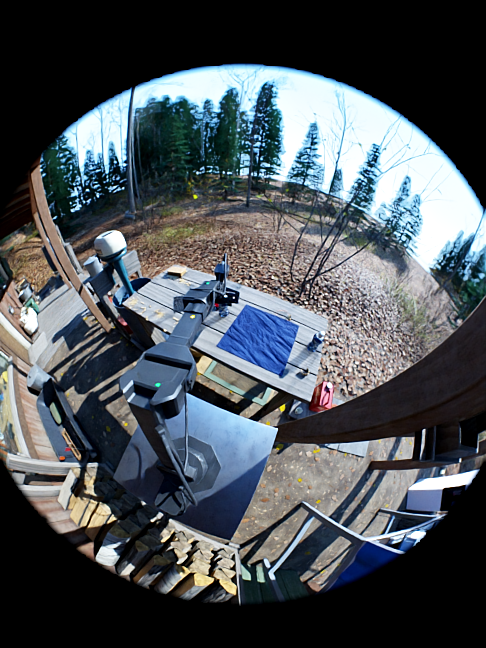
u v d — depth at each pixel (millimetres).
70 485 256
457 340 74
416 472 609
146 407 165
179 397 187
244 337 654
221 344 626
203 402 534
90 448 676
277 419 1170
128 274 1107
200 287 401
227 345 625
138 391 183
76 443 722
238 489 355
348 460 914
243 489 356
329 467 898
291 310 776
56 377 1043
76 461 606
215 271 503
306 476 868
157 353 240
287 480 857
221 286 459
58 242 552
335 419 327
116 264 839
